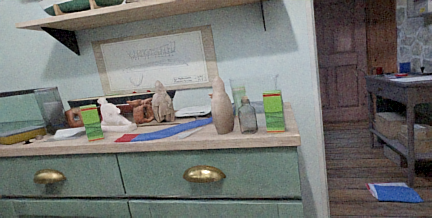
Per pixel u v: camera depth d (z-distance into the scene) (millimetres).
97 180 697
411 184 1694
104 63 1104
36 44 1160
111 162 676
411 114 1598
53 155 709
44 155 715
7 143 757
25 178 747
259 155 591
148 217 690
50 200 752
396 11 2387
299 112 995
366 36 3219
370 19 3156
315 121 991
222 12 972
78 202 727
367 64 3293
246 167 604
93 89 1152
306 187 1055
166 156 639
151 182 665
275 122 581
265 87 1000
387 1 3092
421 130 1745
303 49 944
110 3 915
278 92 564
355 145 2532
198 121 799
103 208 714
